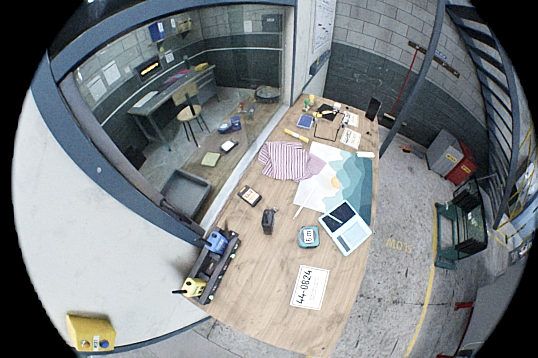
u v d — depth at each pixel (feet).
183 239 1.396
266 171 2.354
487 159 3.971
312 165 2.427
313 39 2.922
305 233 1.784
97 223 0.523
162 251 1.149
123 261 0.727
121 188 0.664
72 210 0.347
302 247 1.770
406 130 7.107
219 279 1.533
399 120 4.314
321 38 3.441
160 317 1.145
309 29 2.474
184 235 1.399
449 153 4.701
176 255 1.358
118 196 0.651
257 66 8.056
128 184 0.710
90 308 0.315
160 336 1.092
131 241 0.803
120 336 0.492
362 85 6.595
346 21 4.302
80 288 0.298
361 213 2.012
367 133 2.863
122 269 0.712
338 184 2.259
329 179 2.305
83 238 0.414
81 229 0.405
